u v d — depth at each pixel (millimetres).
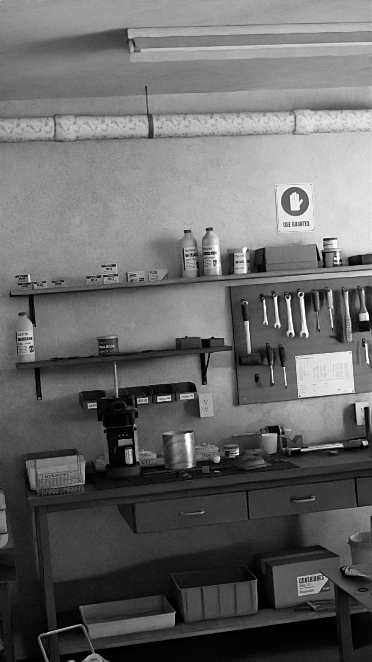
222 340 4847
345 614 3360
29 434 4883
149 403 4806
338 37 3881
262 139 5086
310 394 5126
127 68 4400
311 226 5135
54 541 4910
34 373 4884
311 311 5124
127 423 4448
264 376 5081
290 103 5112
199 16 3695
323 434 5161
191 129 4768
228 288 5060
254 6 3624
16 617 4879
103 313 4944
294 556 4806
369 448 4818
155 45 3731
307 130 4884
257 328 5072
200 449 4901
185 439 4626
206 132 4794
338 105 5159
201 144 5028
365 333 5179
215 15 3699
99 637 4445
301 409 5137
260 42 3806
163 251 4997
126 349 4967
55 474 4403
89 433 4937
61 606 4919
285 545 5128
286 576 4674
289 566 4678
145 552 4994
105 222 4942
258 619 4534
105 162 4939
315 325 5128
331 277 5161
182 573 4825
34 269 4880
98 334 4941
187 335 5023
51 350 4899
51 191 4891
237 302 5051
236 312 5051
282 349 5071
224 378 5061
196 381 5034
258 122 4820
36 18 3561
